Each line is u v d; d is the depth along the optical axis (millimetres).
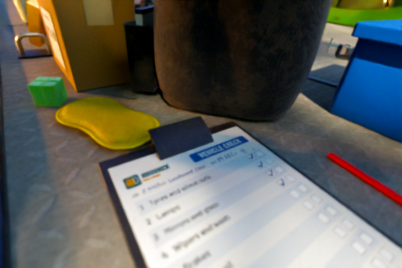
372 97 370
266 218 213
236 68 310
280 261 180
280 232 202
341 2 2047
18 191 220
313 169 289
